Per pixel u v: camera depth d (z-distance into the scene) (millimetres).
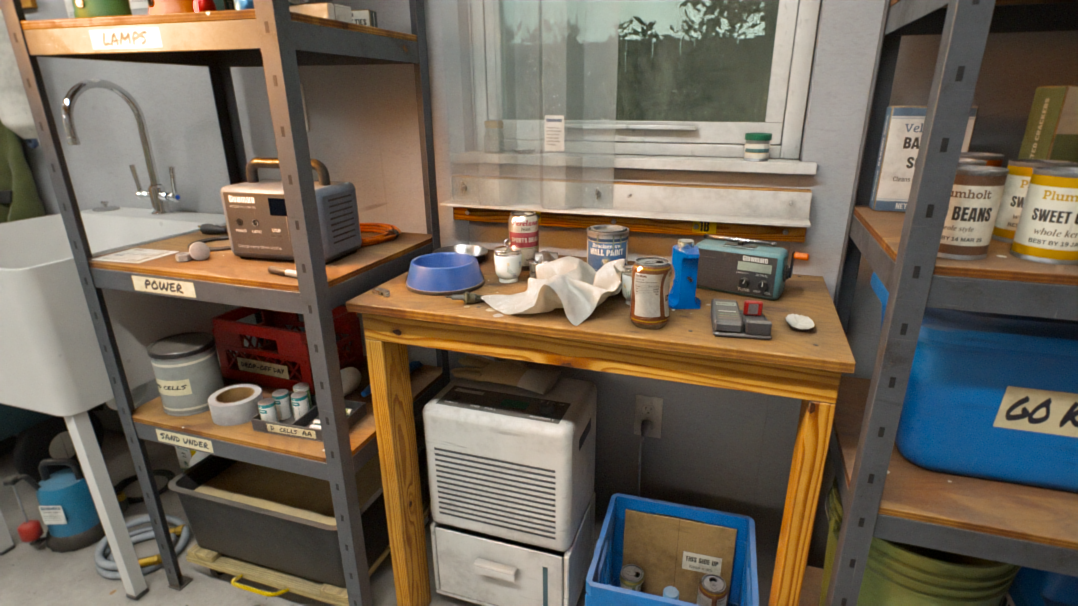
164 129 1669
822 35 1110
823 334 938
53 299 1206
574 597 1363
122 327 1355
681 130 1288
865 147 1102
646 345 930
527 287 1173
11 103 1655
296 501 1427
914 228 716
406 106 1418
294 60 936
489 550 1326
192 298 1143
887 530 858
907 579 973
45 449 1831
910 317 751
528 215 1247
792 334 938
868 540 869
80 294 1255
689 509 1367
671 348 919
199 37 945
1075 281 686
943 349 837
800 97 1194
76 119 1760
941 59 667
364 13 1257
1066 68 1016
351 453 1191
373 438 1268
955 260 746
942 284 730
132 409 1358
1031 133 943
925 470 932
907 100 1102
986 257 760
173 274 1139
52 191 1893
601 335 949
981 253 747
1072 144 880
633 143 1326
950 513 835
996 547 817
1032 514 833
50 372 1238
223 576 1540
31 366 1241
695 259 1016
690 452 1487
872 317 1247
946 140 677
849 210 1142
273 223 1156
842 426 1058
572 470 1210
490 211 1403
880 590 1018
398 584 1348
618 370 994
